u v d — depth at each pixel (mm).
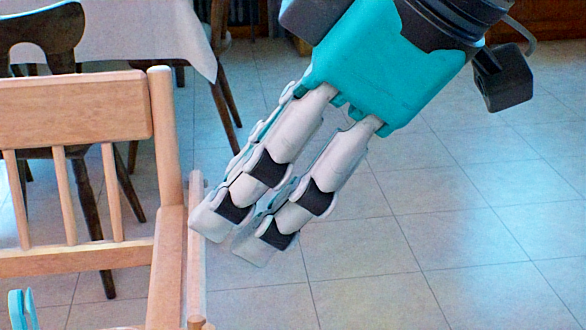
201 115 3294
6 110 887
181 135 3090
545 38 4202
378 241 2280
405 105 318
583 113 3193
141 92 899
